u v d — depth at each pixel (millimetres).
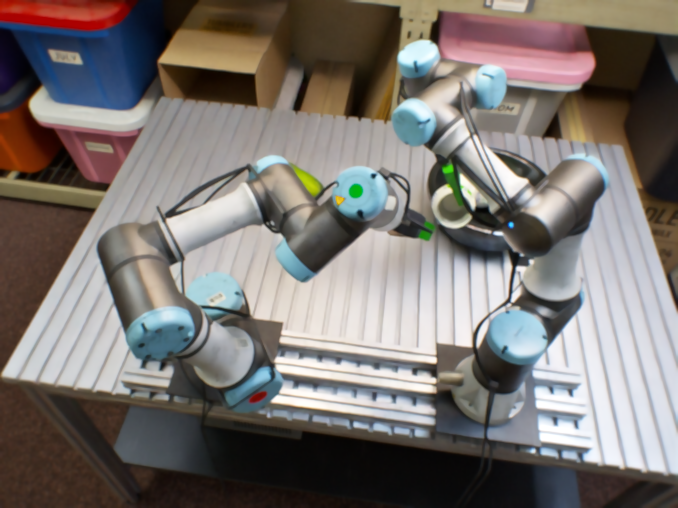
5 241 2360
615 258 1268
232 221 713
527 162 1319
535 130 1843
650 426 1008
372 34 2457
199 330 678
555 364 1085
